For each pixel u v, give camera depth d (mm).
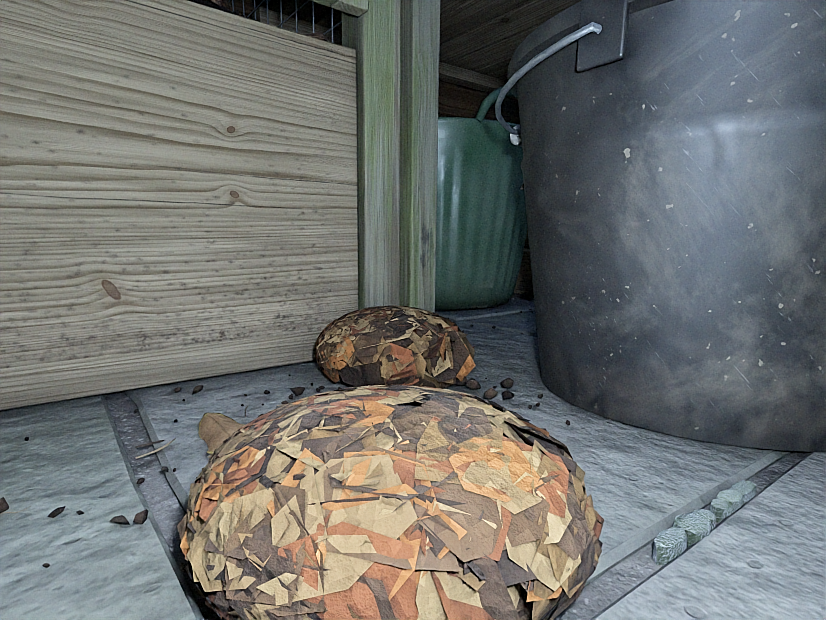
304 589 131
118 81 365
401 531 135
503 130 765
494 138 762
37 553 197
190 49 391
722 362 292
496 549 137
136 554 196
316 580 131
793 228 265
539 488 155
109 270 375
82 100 354
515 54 363
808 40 245
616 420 338
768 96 255
